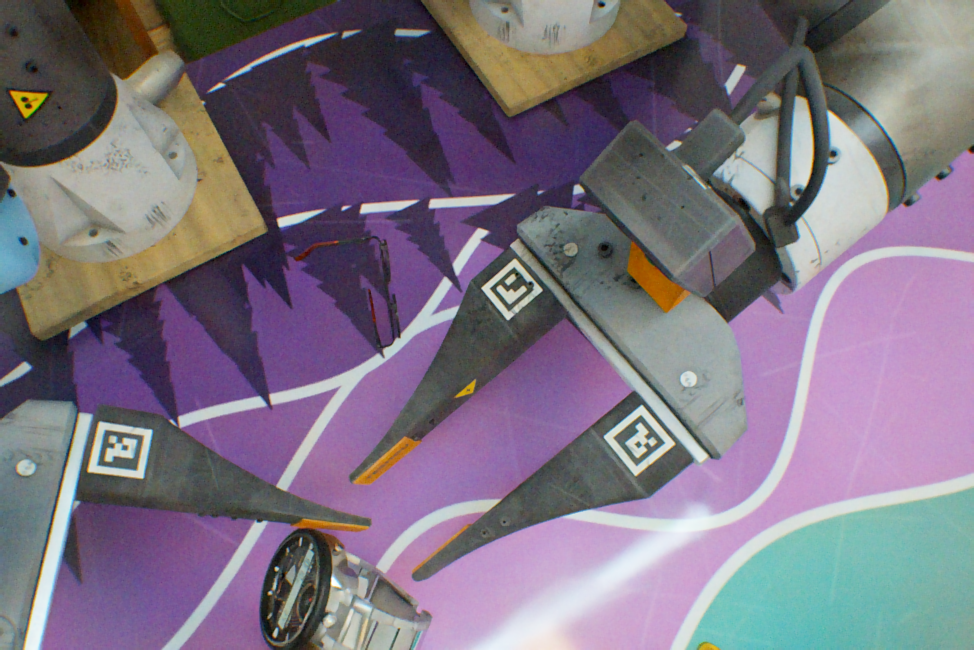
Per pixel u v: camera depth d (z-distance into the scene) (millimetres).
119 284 447
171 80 454
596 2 508
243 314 454
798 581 392
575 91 521
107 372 439
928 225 478
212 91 523
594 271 249
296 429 425
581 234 254
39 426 220
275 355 443
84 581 392
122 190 417
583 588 391
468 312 265
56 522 223
